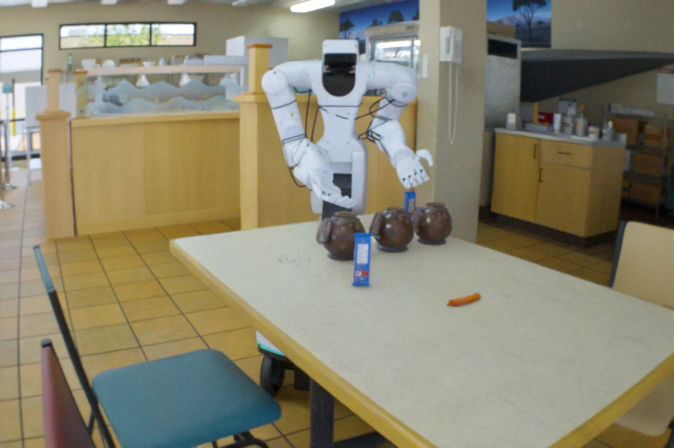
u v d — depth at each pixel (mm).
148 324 2686
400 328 961
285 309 1037
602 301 1074
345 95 1914
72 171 4258
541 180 4498
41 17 8366
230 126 4857
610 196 4293
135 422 1114
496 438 626
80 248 3952
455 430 648
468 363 828
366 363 830
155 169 4570
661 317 972
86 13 8815
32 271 3365
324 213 2015
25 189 6480
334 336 925
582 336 909
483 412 687
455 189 3578
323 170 1536
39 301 2865
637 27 5774
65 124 4052
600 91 6454
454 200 3593
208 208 4912
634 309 1022
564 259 3950
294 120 1942
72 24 8786
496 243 4379
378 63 1872
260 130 3038
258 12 10632
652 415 1117
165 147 4576
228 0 9866
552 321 981
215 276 1210
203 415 1172
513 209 4818
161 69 5852
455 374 794
